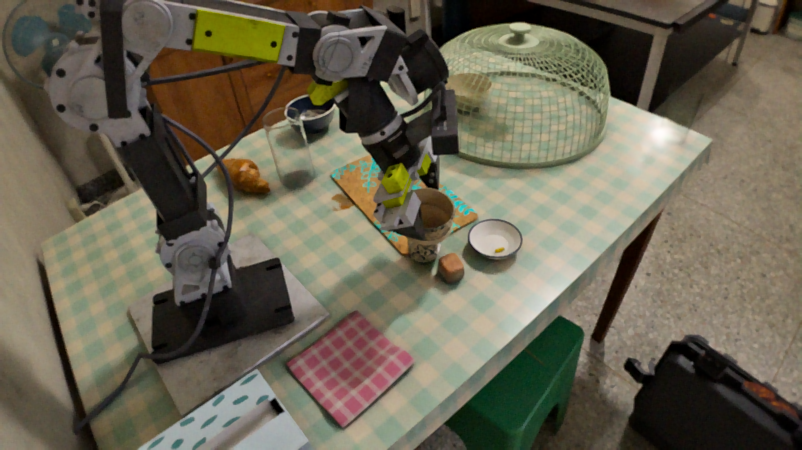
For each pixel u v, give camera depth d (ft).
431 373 1.901
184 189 1.608
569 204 2.565
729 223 5.594
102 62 1.239
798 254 5.084
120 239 2.707
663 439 3.599
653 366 3.222
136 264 2.534
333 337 2.043
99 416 1.855
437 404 1.798
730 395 2.619
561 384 3.035
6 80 5.279
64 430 1.727
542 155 2.920
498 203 2.625
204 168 3.174
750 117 7.363
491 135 3.133
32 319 2.119
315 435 1.747
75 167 6.872
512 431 2.602
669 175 2.672
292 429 1.542
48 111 6.193
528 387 2.788
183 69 6.059
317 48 1.460
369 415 1.791
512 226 2.380
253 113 7.122
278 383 1.926
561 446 3.883
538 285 2.177
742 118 7.353
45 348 2.074
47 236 3.432
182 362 1.999
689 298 4.845
